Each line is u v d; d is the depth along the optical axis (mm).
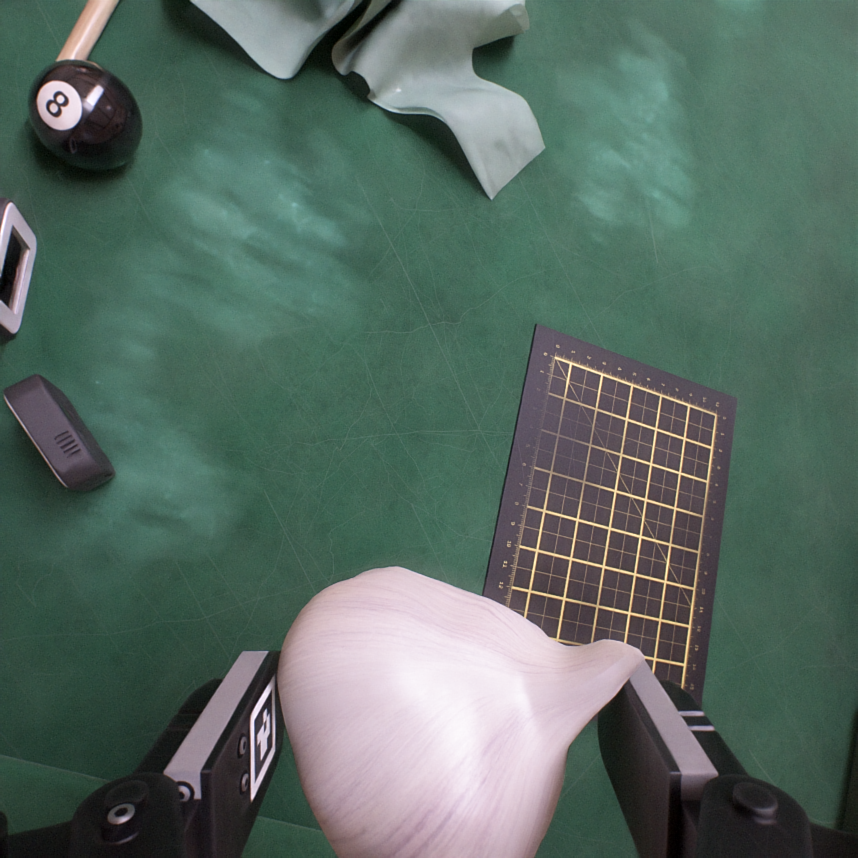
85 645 303
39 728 292
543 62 449
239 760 97
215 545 329
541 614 387
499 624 116
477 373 397
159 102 350
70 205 327
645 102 478
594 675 105
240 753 97
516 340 410
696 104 497
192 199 349
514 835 97
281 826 290
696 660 423
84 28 330
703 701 423
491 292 408
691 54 503
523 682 109
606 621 402
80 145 298
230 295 349
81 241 326
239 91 367
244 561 333
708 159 493
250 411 345
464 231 407
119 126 302
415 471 374
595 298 437
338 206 379
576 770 384
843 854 76
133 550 316
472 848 94
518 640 115
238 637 327
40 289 317
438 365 388
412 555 366
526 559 389
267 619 333
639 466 428
